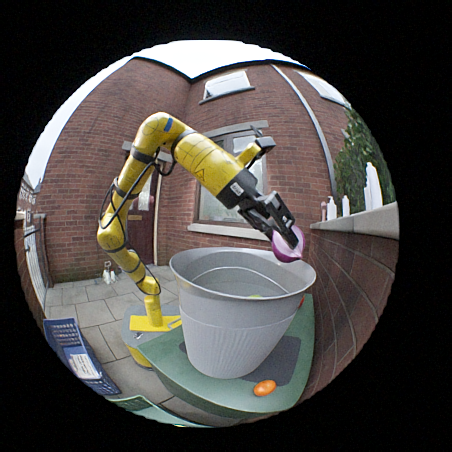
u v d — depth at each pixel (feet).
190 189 7.553
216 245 6.728
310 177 3.960
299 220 4.462
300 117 3.431
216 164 0.615
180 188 8.011
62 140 1.882
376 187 0.272
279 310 0.447
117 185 0.817
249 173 0.647
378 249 0.240
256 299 0.412
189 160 0.648
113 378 0.779
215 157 0.613
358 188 1.231
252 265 1.245
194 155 0.623
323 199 3.725
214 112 6.296
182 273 0.945
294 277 0.860
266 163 5.051
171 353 0.864
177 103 7.224
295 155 4.189
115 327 2.574
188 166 0.680
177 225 8.226
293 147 4.159
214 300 0.495
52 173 2.178
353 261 0.653
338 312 0.641
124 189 0.825
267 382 0.398
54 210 2.820
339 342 0.315
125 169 0.746
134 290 5.123
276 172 4.846
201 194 7.934
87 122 2.735
